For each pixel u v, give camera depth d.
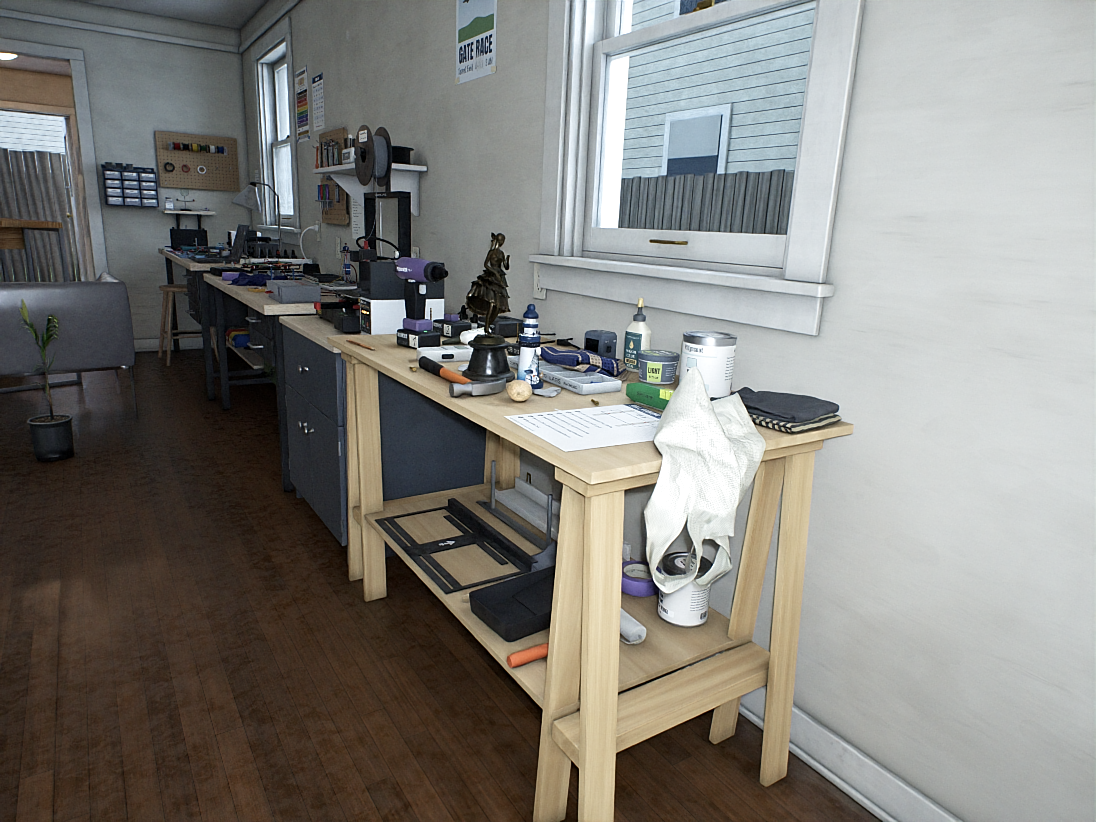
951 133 1.160
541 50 2.108
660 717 1.259
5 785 1.364
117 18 5.003
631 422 1.242
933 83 1.175
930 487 1.250
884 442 1.315
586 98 2.025
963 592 1.221
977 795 1.237
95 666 1.729
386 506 2.125
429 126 2.803
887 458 1.313
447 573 1.693
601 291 1.962
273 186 5.304
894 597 1.330
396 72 3.020
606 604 1.107
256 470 3.096
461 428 2.394
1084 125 1.008
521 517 2.047
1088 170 1.009
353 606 2.047
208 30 5.313
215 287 3.829
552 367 1.610
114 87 5.086
